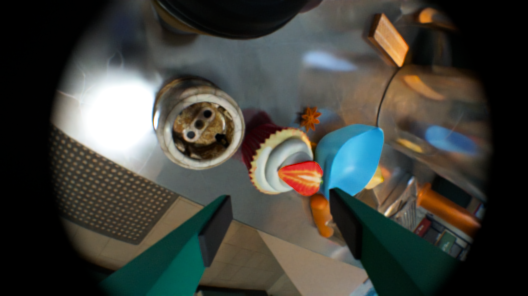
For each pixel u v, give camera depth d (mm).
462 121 196
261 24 57
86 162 831
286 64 184
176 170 170
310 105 221
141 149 148
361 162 291
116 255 1092
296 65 191
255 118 191
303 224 320
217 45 146
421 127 241
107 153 135
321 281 1162
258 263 1934
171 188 174
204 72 150
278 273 2254
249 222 248
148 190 1048
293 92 202
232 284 1861
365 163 286
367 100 275
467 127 190
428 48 316
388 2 220
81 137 121
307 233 340
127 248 1117
